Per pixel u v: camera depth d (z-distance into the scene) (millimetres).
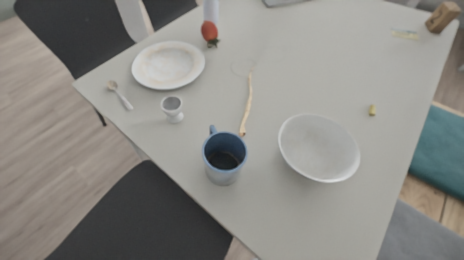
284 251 357
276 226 380
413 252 557
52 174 1234
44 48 1952
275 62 634
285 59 641
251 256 970
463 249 559
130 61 660
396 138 474
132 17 1413
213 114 530
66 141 1361
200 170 446
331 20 754
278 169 441
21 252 1010
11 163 1284
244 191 417
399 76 584
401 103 530
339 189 413
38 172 1244
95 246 641
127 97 572
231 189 420
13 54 1915
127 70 636
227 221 387
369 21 743
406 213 615
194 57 635
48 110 1517
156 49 664
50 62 1831
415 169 694
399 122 498
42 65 1811
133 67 614
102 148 1323
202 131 502
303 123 454
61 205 1130
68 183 1199
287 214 391
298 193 412
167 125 515
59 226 1071
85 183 1196
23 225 1079
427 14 756
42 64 1819
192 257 608
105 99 571
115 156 1288
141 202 703
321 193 410
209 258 601
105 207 697
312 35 706
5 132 1418
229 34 725
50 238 1040
